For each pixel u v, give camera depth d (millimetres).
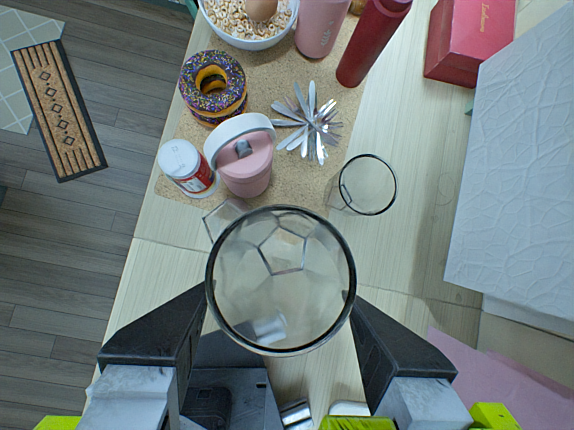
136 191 1267
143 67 1328
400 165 458
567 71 225
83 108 1264
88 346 1180
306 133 418
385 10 303
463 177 321
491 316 427
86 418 71
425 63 479
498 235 259
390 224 445
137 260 392
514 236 243
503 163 272
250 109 432
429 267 446
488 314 433
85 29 1311
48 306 1176
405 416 84
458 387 261
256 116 227
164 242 400
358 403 399
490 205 276
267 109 436
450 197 464
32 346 1154
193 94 360
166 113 1320
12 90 1240
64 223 1216
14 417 1121
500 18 424
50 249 1199
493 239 263
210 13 387
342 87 456
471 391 246
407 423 82
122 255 1233
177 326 98
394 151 459
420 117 471
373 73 468
